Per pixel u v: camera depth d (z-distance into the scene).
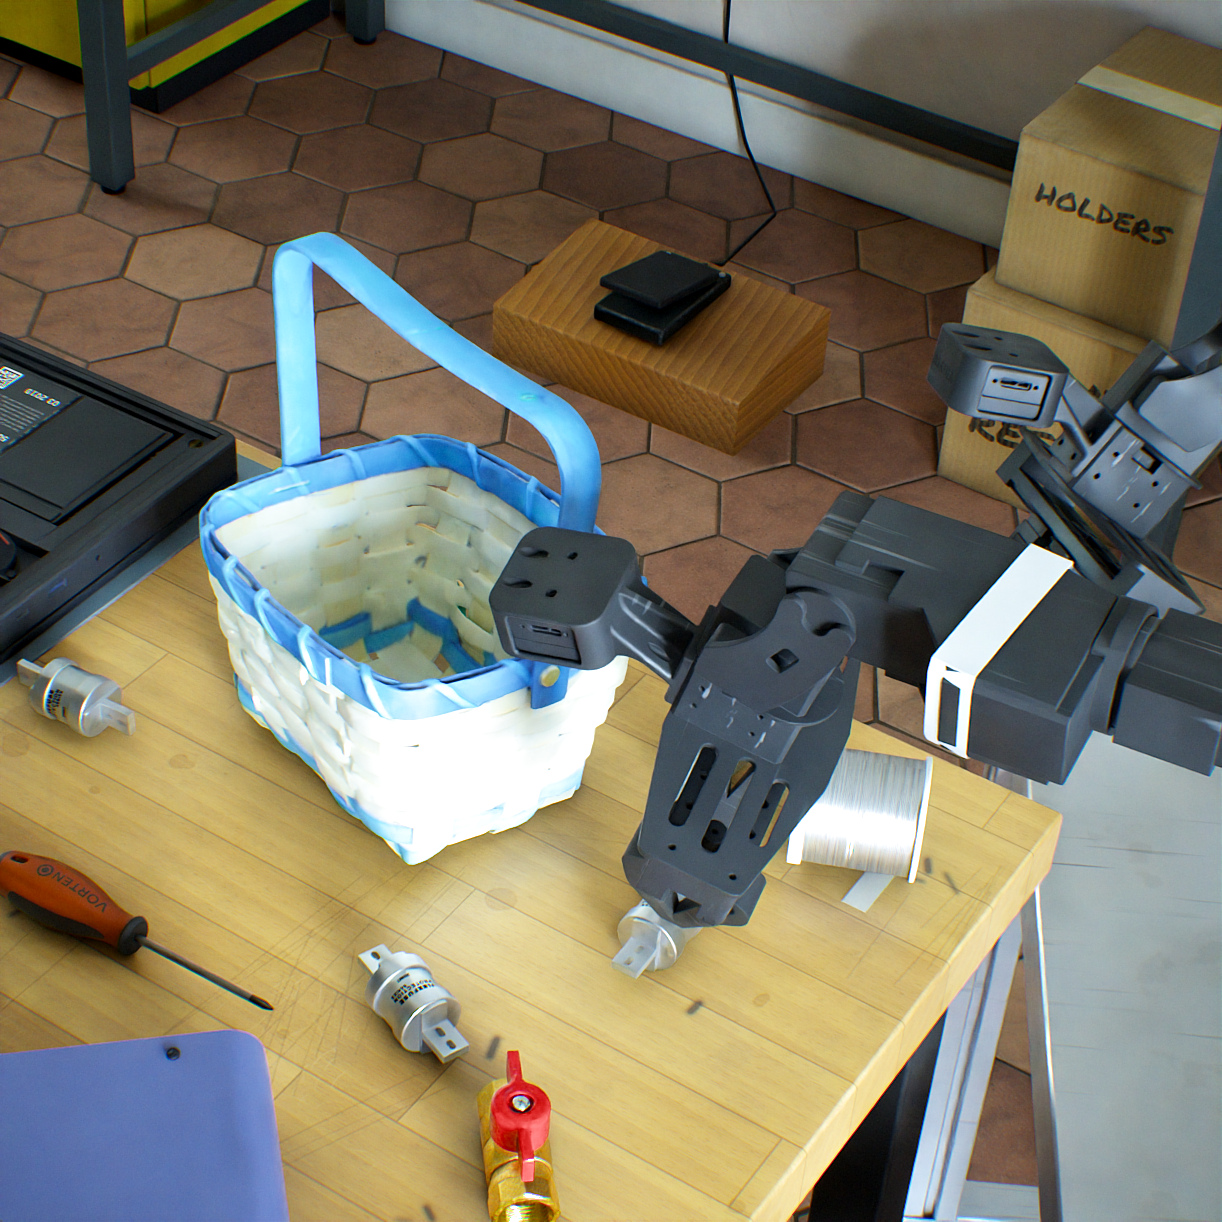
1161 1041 1.242
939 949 1.103
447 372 2.839
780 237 3.104
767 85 3.105
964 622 0.827
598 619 0.918
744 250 3.076
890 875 1.136
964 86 3.025
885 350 2.922
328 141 3.230
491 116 3.309
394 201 3.123
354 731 1.066
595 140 3.268
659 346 2.769
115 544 1.256
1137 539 1.072
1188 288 2.316
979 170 3.076
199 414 2.753
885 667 0.864
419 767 1.067
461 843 1.138
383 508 1.199
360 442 2.729
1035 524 1.097
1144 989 1.268
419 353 2.866
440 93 3.344
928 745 2.399
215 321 2.896
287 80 3.352
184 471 1.293
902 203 3.150
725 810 1.055
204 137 3.223
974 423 2.668
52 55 3.252
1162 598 1.018
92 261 2.982
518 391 1.007
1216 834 1.358
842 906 1.120
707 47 3.125
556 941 1.095
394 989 1.035
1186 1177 1.177
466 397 2.804
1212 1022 1.253
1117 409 1.057
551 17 3.321
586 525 1.012
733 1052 1.051
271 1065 1.033
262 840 1.133
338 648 1.214
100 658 1.223
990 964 1.636
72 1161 0.918
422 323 1.049
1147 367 1.053
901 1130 1.261
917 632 0.843
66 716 1.167
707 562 2.598
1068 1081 1.219
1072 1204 1.162
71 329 2.868
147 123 3.244
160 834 1.132
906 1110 1.252
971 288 2.583
